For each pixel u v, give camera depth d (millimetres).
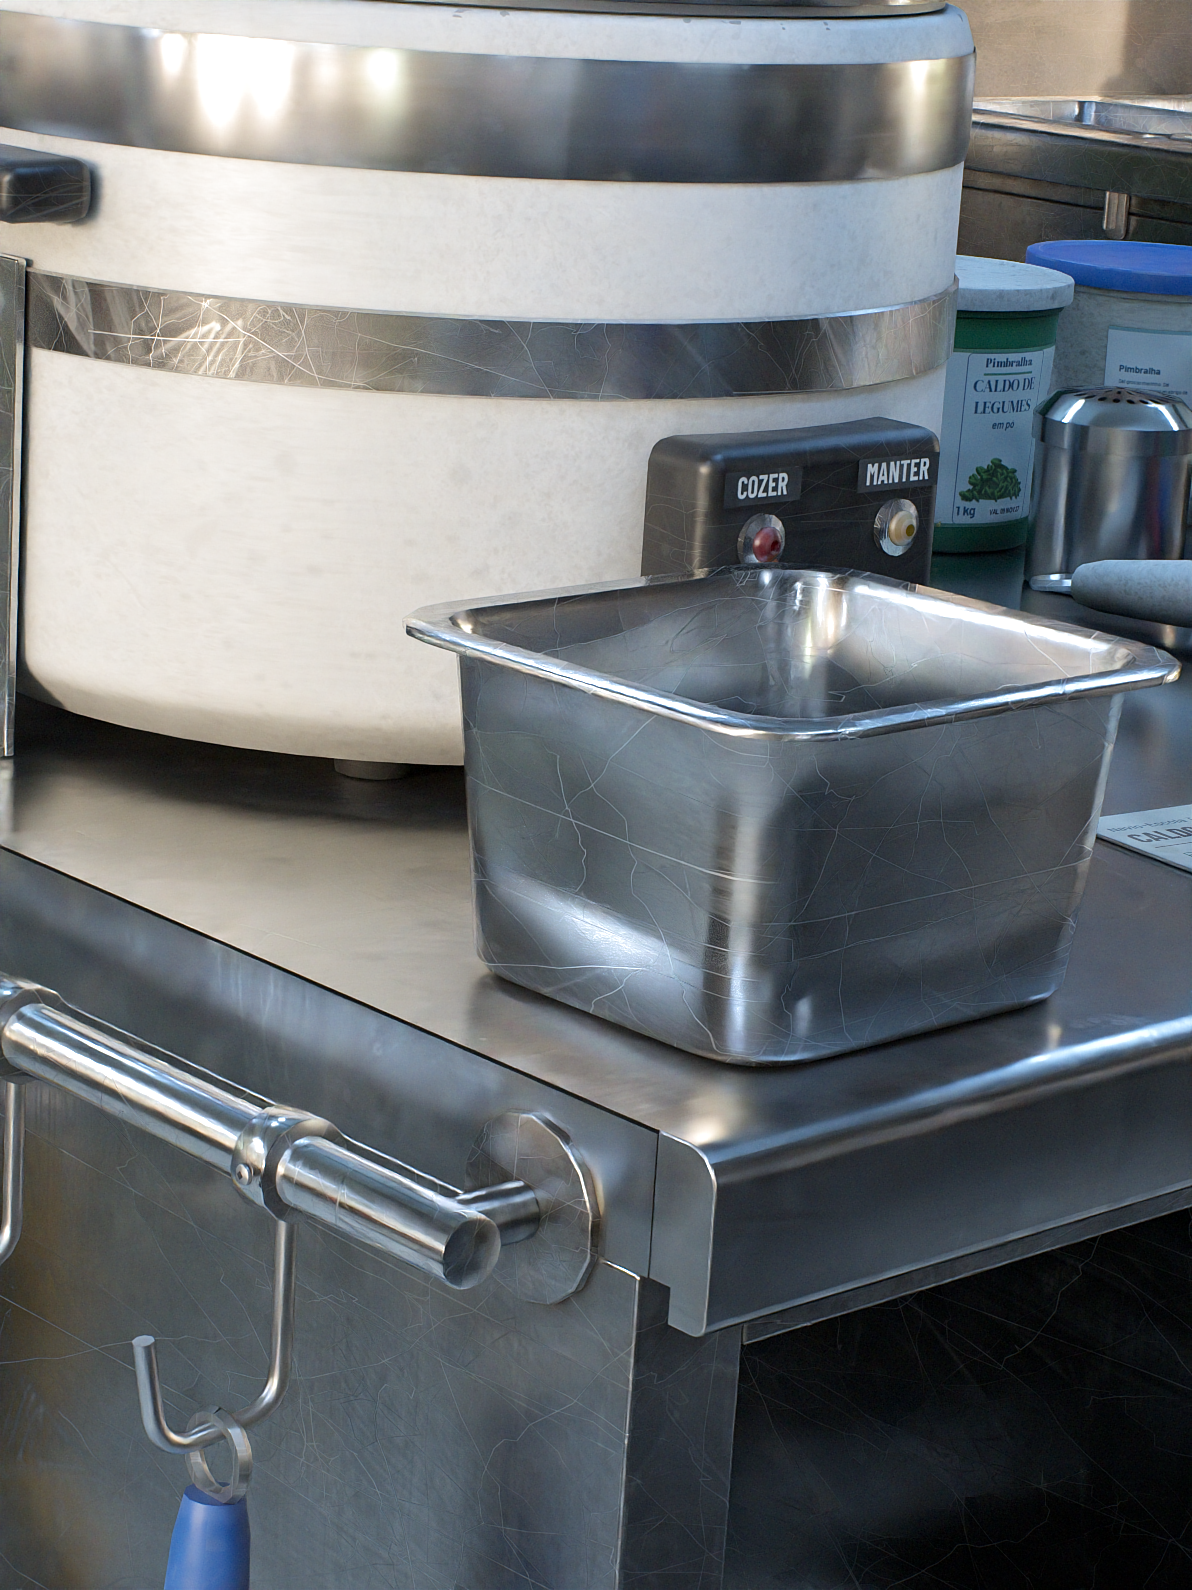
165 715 1258
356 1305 1073
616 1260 987
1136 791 1329
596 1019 1051
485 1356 1033
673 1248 970
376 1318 1067
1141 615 1580
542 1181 998
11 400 1249
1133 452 1620
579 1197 990
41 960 1170
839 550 1254
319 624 1226
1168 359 1788
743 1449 1804
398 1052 1044
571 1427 1010
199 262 1207
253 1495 1123
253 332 1205
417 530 1216
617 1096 991
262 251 1200
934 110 1281
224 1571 1033
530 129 1185
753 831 989
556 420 1213
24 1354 1206
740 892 996
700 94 1200
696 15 1208
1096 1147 1056
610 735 1016
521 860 1054
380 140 1183
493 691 1048
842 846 1000
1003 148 3920
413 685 1229
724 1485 1023
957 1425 1697
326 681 1230
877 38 1247
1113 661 1080
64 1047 1089
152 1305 1149
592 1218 988
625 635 1117
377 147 1184
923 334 1305
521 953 1063
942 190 1307
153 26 1196
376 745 1246
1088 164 3840
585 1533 1011
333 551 1219
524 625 1090
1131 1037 1067
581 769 1028
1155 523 1634
